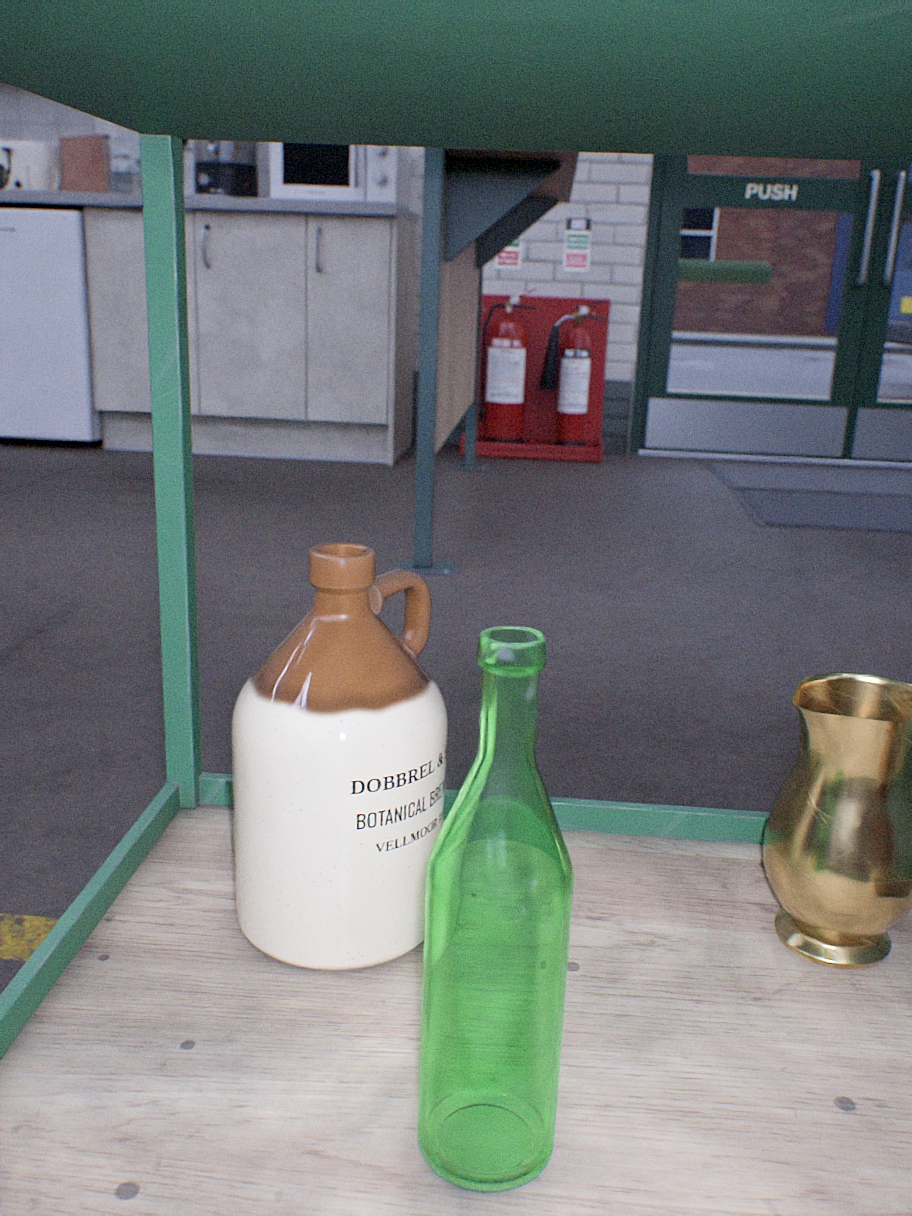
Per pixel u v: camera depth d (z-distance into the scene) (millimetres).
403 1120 609
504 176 2520
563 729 1676
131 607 2200
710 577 2615
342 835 703
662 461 4391
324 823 700
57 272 3886
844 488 3893
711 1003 720
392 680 714
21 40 486
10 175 4087
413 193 4298
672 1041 682
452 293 2859
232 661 1915
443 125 694
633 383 4441
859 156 763
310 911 719
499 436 4321
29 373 3996
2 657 1889
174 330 838
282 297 3888
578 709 1758
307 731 689
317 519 3076
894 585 2609
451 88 562
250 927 751
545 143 760
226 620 2141
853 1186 576
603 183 4243
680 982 741
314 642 713
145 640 2006
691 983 740
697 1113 623
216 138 806
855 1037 692
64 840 1292
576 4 387
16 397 4025
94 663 1878
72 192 3806
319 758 687
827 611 2368
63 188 4161
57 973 716
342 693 697
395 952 744
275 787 702
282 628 2106
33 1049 653
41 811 1358
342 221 3799
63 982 715
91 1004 695
